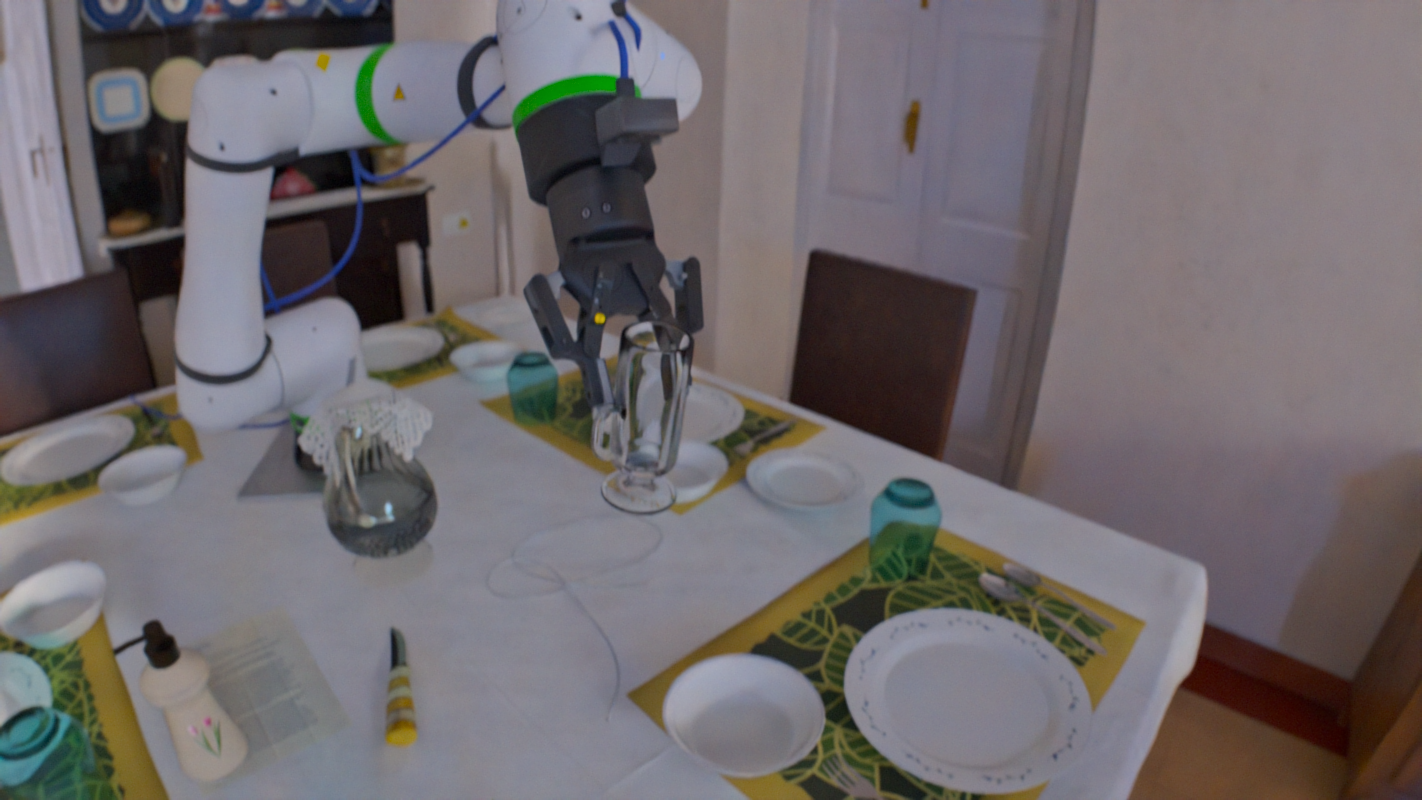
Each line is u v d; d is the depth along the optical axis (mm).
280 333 939
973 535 1016
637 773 632
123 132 1999
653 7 2476
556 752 646
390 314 2883
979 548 983
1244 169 1440
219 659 689
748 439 1254
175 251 2107
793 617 846
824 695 732
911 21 2187
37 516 867
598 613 837
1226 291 1547
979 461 2492
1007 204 2173
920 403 1478
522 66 510
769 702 712
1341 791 1225
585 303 525
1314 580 1541
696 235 2655
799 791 619
